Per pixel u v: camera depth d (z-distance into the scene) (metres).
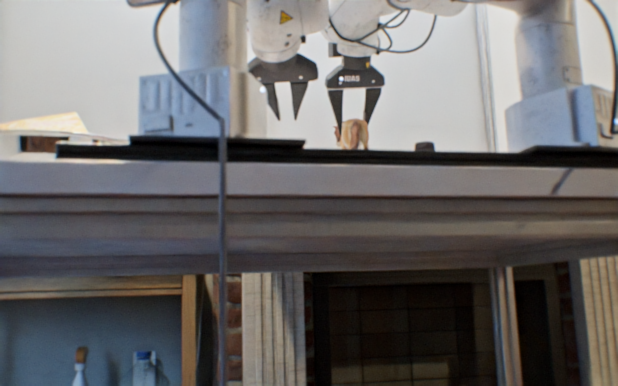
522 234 0.712
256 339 1.773
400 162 0.698
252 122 0.681
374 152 0.694
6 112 1.451
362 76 1.294
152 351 2.118
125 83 1.522
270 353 1.773
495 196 0.703
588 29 1.332
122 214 0.631
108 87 1.512
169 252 1.344
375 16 1.145
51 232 0.605
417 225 0.687
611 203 0.744
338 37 1.200
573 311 2.044
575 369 2.008
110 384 2.093
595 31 1.310
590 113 0.748
